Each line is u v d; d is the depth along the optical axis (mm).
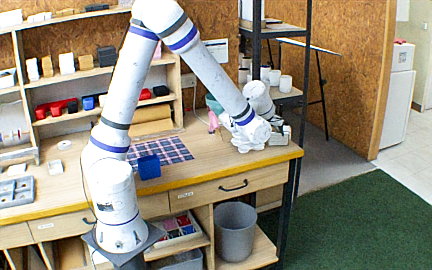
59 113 1753
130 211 1221
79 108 1847
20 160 1718
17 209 1348
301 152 1774
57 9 1701
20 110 1817
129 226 1235
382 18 2851
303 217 2691
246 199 2719
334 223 2614
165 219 2015
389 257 2223
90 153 1316
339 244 2404
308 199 2894
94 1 1766
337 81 3642
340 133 3764
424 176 3106
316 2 3647
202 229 1946
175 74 1910
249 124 1401
